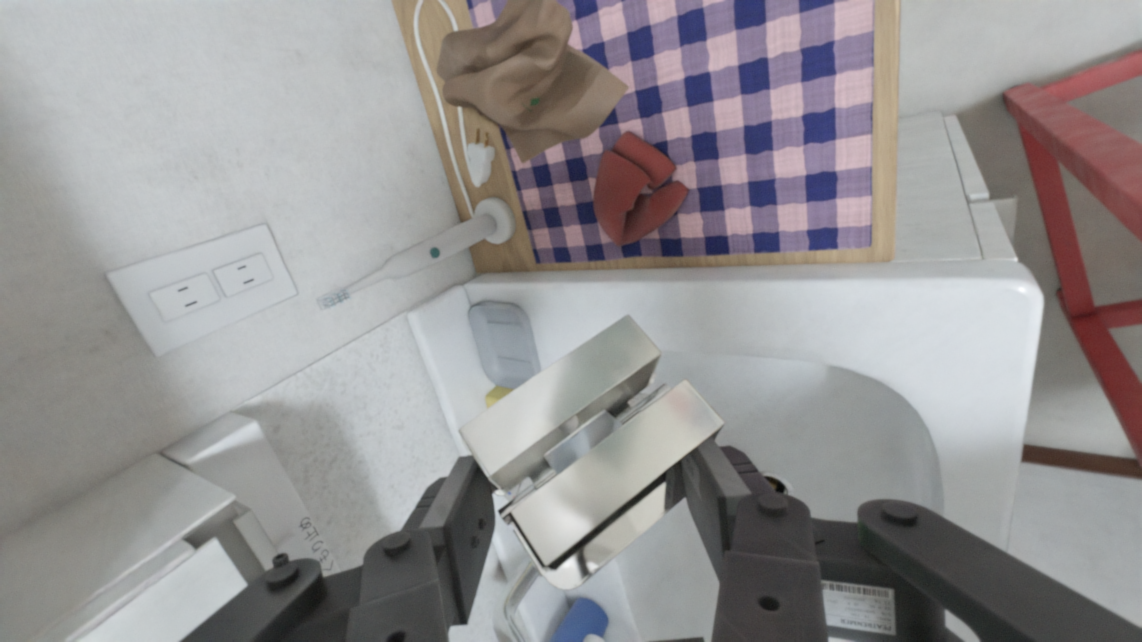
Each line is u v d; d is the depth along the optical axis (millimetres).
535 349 579
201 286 395
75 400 344
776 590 61
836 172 380
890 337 374
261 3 434
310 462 477
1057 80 771
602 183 477
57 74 332
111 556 273
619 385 146
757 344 435
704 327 456
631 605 739
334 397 495
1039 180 811
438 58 531
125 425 366
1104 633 55
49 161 330
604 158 461
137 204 368
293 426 463
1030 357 334
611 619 770
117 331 361
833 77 355
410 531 95
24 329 323
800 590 61
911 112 966
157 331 375
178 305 383
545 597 766
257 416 437
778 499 87
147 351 376
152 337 373
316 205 480
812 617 56
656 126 437
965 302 339
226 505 296
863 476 602
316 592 84
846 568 79
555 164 509
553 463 134
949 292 341
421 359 584
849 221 390
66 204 337
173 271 382
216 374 414
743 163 412
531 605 737
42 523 323
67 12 335
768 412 637
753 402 642
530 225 562
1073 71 831
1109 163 418
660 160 439
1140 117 814
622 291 487
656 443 114
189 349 398
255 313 432
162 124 379
